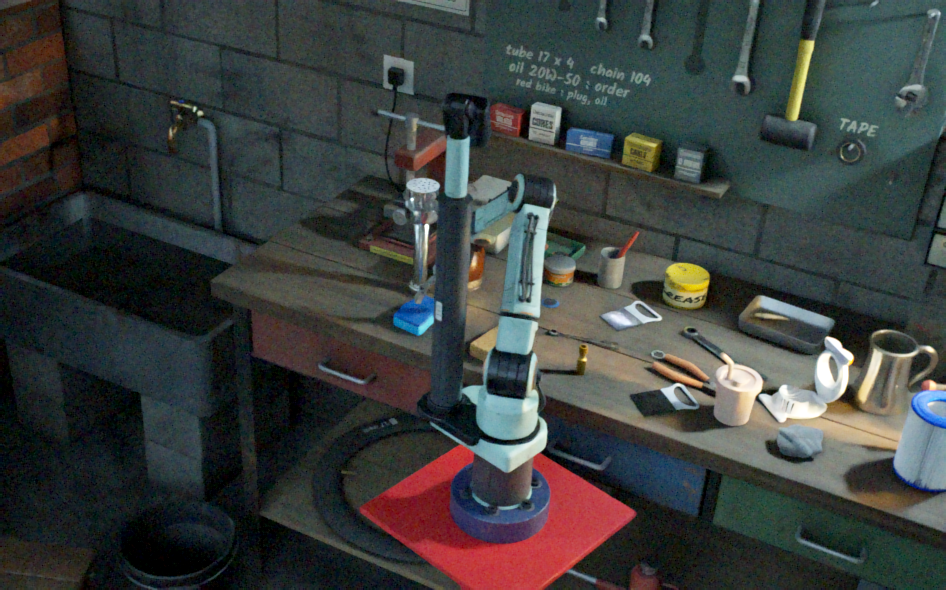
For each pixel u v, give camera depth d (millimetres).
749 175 2455
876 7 2189
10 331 3134
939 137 2249
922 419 1932
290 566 2921
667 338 2348
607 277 2487
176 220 3266
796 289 2542
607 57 2486
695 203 2564
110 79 3227
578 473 2230
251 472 2710
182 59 3069
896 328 2430
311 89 2916
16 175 3221
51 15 3172
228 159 3151
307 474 2892
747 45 2298
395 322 2326
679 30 2386
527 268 1862
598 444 2175
